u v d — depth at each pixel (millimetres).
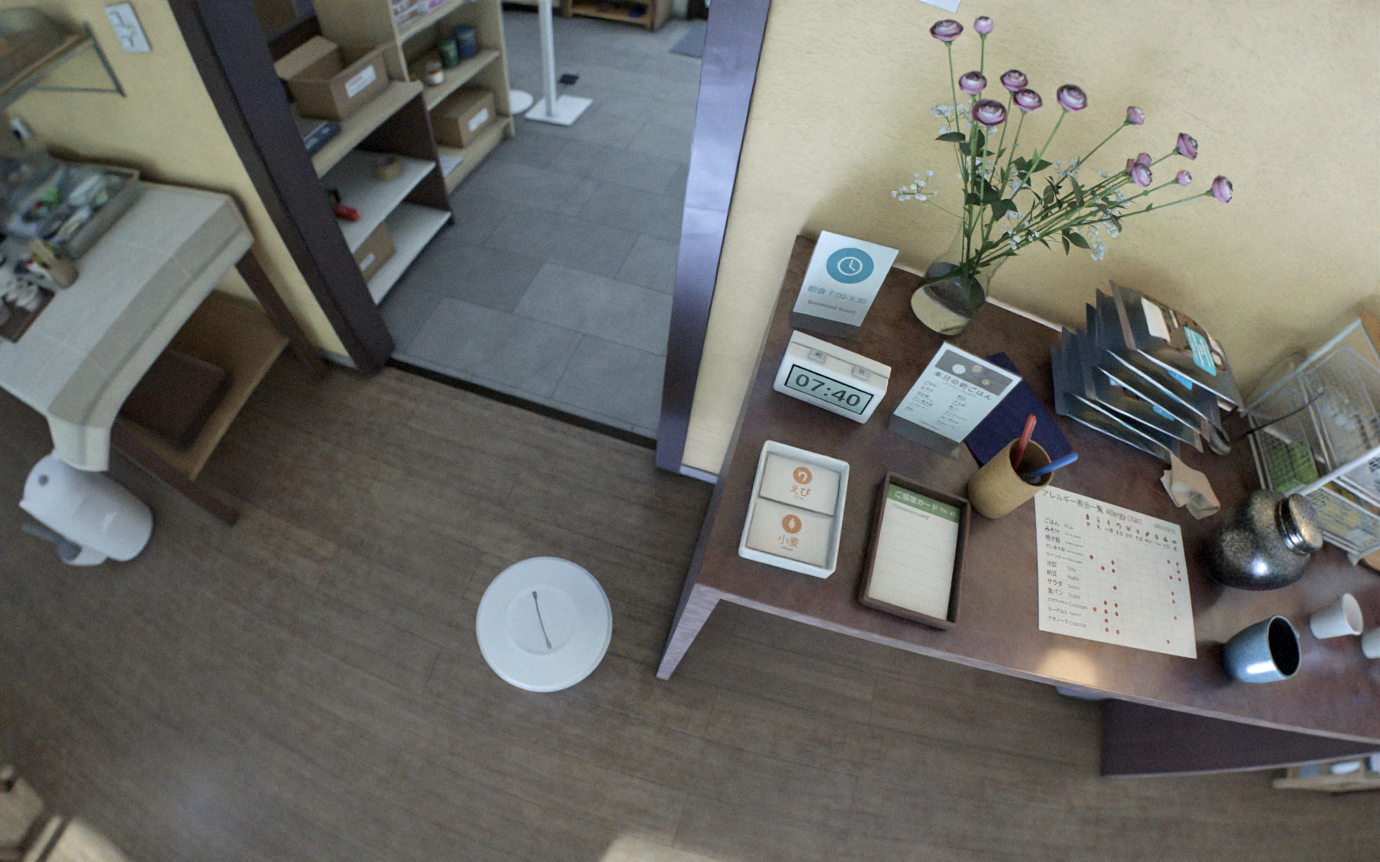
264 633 1343
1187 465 765
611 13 3372
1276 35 387
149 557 1368
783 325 777
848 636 1574
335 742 1245
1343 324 624
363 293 1586
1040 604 618
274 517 1510
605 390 1878
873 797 1356
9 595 1179
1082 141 612
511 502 1648
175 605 1320
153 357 1031
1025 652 588
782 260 967
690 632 815
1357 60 351
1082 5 473
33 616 1176
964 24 547
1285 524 543
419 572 1507
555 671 1136
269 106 973
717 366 1278
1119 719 1442
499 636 1151
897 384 753
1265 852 1274
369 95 1547
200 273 1102
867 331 794
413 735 1293
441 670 1387
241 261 1244
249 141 966
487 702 1367
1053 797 1379
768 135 766
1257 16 383
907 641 582
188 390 1340
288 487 1563
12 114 976
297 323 1551
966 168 651
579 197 2356
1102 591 635
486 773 1278
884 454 695
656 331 2026
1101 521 687
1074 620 612
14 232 915
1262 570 562
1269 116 464
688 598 676
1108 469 735
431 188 2033
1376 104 372
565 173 2436
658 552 1633
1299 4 346
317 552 1483
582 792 1290
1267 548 553
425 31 2011
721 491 709
